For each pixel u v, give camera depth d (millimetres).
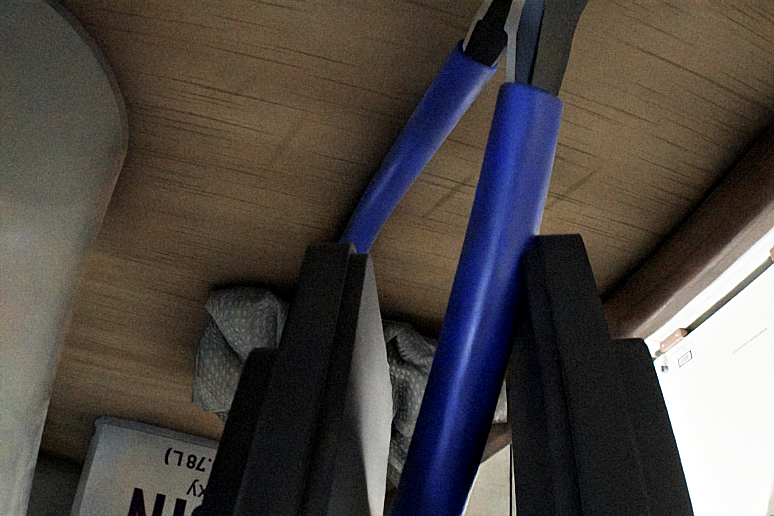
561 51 68
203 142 138
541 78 67
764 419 1355
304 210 155
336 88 122
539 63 67
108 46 116
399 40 111
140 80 124
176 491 296
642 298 151
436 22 107
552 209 145
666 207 139
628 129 121
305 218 157
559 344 51
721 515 1402
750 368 1465
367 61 116
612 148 126
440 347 65
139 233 170
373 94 123
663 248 146
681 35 100
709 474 1510
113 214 164
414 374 183
